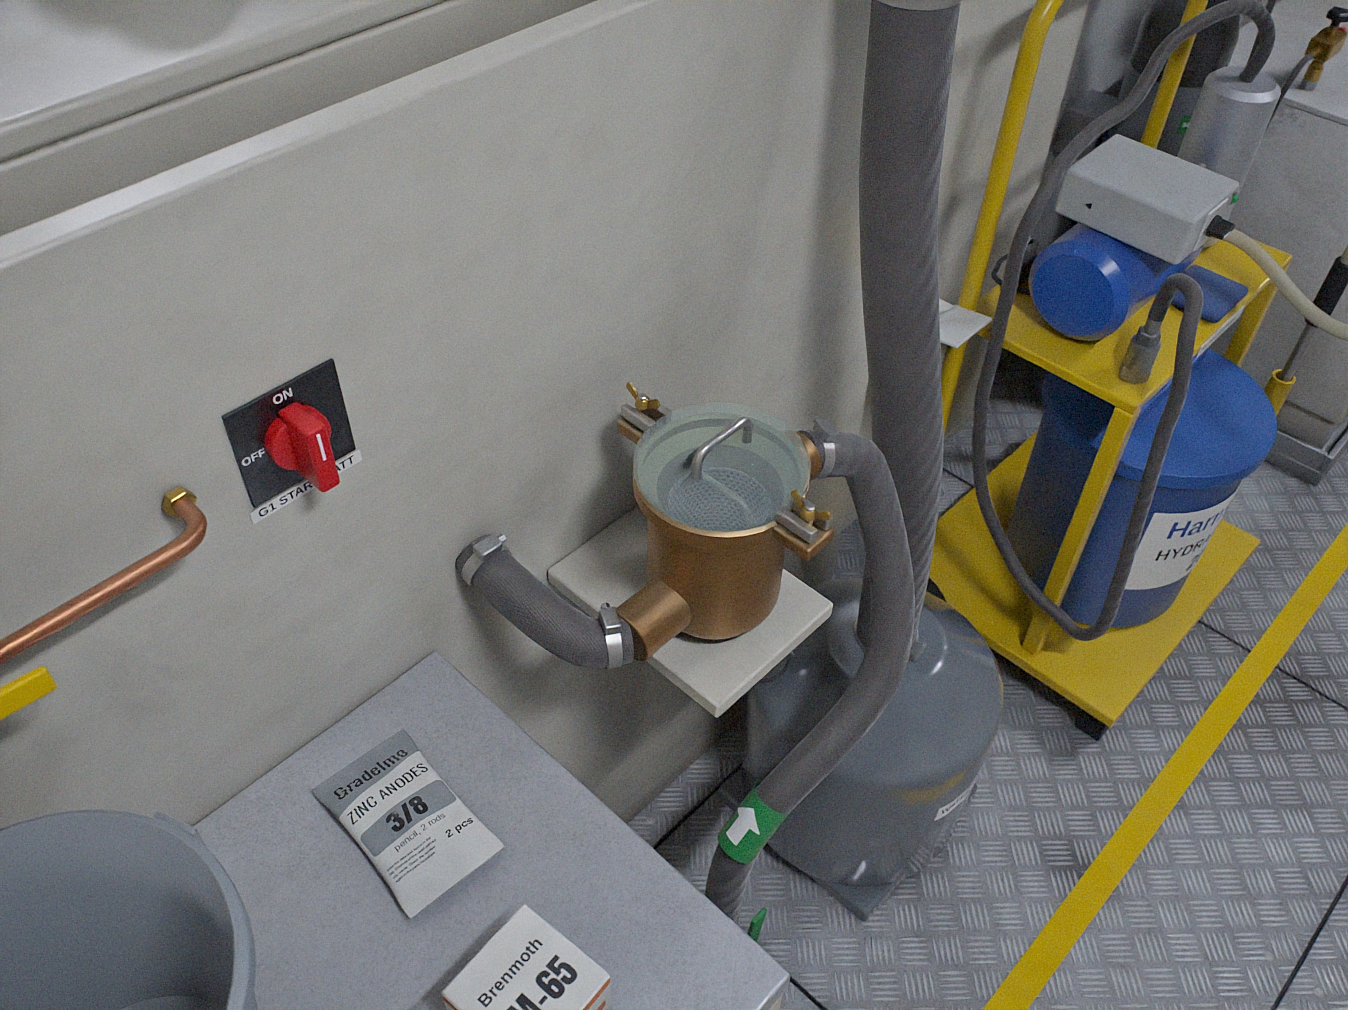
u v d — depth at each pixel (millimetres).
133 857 696
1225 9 1327
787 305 1165
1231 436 1520
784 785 1133
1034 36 1183
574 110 802
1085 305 1365
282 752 933
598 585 1071
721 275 1047
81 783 786
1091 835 1585
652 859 882
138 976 780
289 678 891
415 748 931
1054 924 1495
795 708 1338
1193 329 1215
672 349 1051
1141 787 1639
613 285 937
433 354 824
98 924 737
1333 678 1778
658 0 807
